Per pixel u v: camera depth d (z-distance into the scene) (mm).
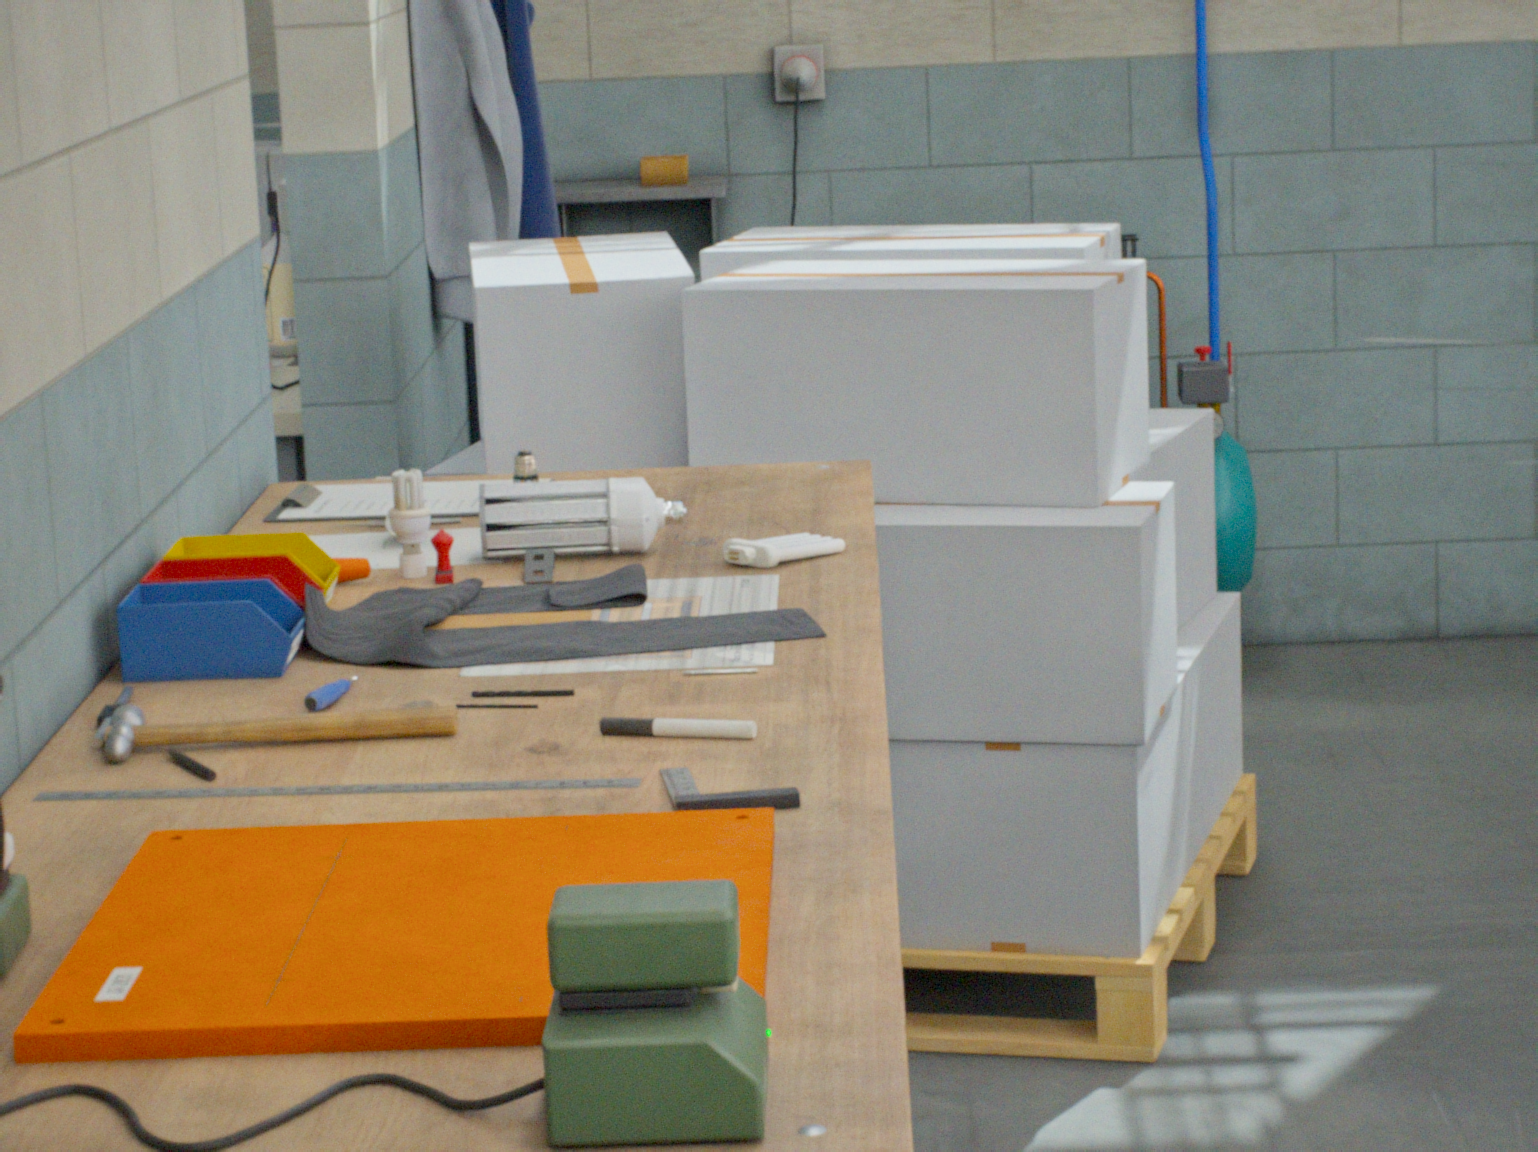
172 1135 2219
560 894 2221
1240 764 5816
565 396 5236
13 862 2842
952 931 4989
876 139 7169
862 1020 2377
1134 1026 4925
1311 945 5409
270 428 4539
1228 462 6863
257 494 4422
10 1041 2410
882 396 5001
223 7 4313
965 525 4854
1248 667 7181
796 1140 2164
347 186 5704
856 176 7184
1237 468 6876
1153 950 4957
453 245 6300
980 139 7166
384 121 5780
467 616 3651
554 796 2967
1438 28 7106
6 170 3167
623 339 5228
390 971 2458
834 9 7119
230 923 2585
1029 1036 4993
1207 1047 4982
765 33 7131
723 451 5094
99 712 3329
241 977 2460
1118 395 5029
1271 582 7336
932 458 4996
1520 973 5238
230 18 4359
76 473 3403
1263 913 5576
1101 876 4915
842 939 2552
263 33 7148
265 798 3001
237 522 4272
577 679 3377
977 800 4940
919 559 4881
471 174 6280
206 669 3439
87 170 3505
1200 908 5336
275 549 3764
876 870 2717
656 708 3251
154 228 3831
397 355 5830
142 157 3781
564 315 5213
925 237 5570
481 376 5219
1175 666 5128
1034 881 4942
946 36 7126
